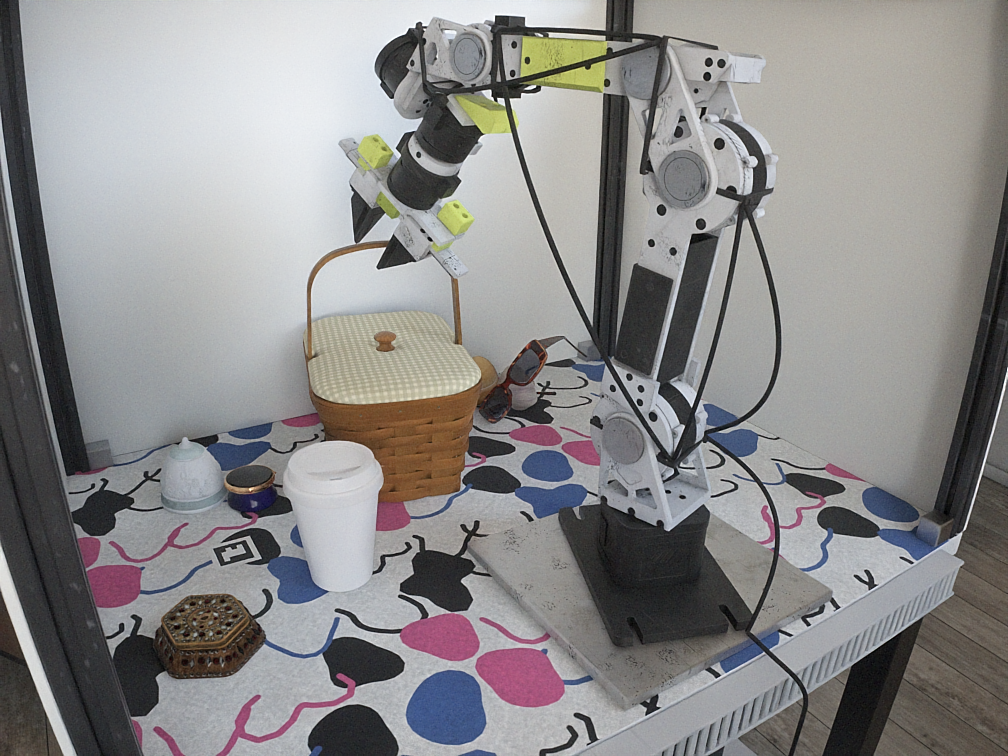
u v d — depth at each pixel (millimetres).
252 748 539
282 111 927
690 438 665
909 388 837
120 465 935
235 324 987
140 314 919
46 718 1452
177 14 826
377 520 835
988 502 2272
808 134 890
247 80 893
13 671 1569
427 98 757
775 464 954
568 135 1151
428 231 795
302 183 971
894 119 786
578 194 1195
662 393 661
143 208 880
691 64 535
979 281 739
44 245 808
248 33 874
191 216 913
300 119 942
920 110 757
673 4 1031
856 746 905
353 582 714
